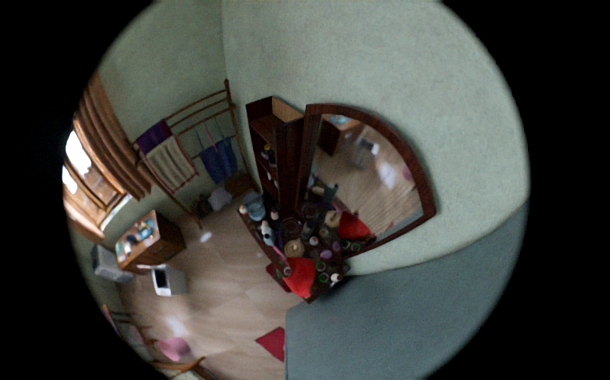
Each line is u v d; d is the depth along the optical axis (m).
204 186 1.792
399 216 0.397
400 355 0.099
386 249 0.588
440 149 0.240
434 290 0.216
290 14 0.288
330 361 0.220
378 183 0.417
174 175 1.024
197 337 0.867
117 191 0.804
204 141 1.377
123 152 0.656
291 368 0.245
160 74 0.578
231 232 1.797
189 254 1.543
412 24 0.102
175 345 0.517
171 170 0.974
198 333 0.915
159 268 1.016
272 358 0.883
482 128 0.110
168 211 1.541
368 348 0.199
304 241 1.099
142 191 0.997
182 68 0.691
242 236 1.784
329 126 0.462
